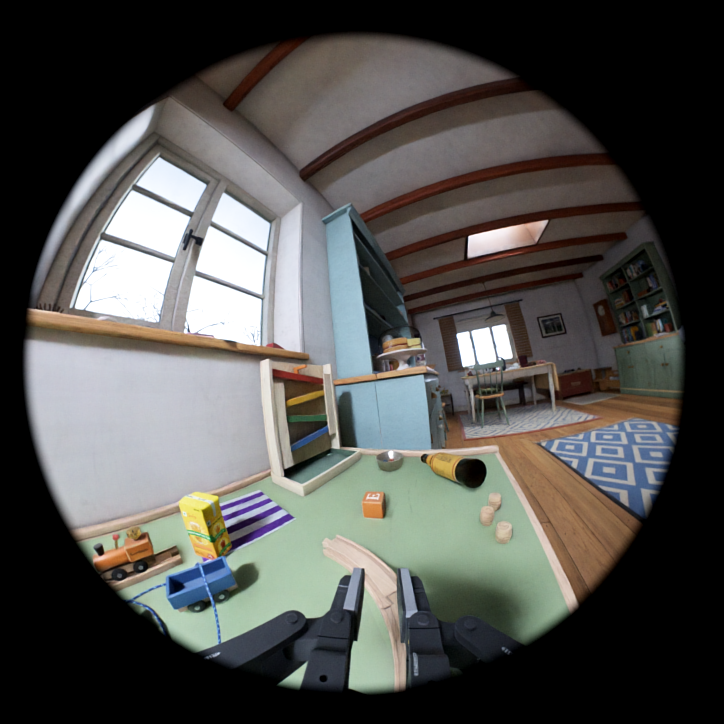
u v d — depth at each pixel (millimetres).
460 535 190
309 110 519
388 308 1702
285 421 479
